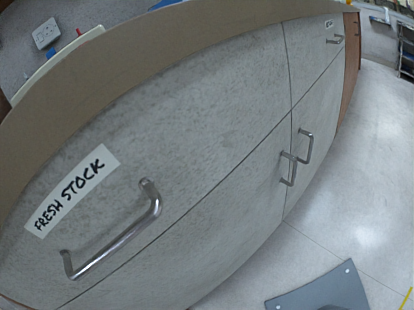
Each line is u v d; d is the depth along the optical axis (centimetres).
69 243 10.8
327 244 57.2
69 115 7.0
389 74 119.4
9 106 22.1
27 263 7.1
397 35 80.4
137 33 7.5
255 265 64.2
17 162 5.3
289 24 18.2
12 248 5.8
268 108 22.2
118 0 40.0
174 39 9.0
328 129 60.3
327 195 74.3
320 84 34.4
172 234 20.0
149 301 25.7
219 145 18.7
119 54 7.5
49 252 9.3
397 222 40.8
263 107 21.3
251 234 42.9
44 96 5.6
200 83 14.0
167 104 12.9
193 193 19.2
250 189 28.6
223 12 10.0
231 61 15.0
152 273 21.2
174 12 8.1
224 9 9.9
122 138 11.6
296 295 45.5
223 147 19.3
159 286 24.7
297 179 50.8
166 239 19.7
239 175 24.1
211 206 22.8
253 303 50.4
